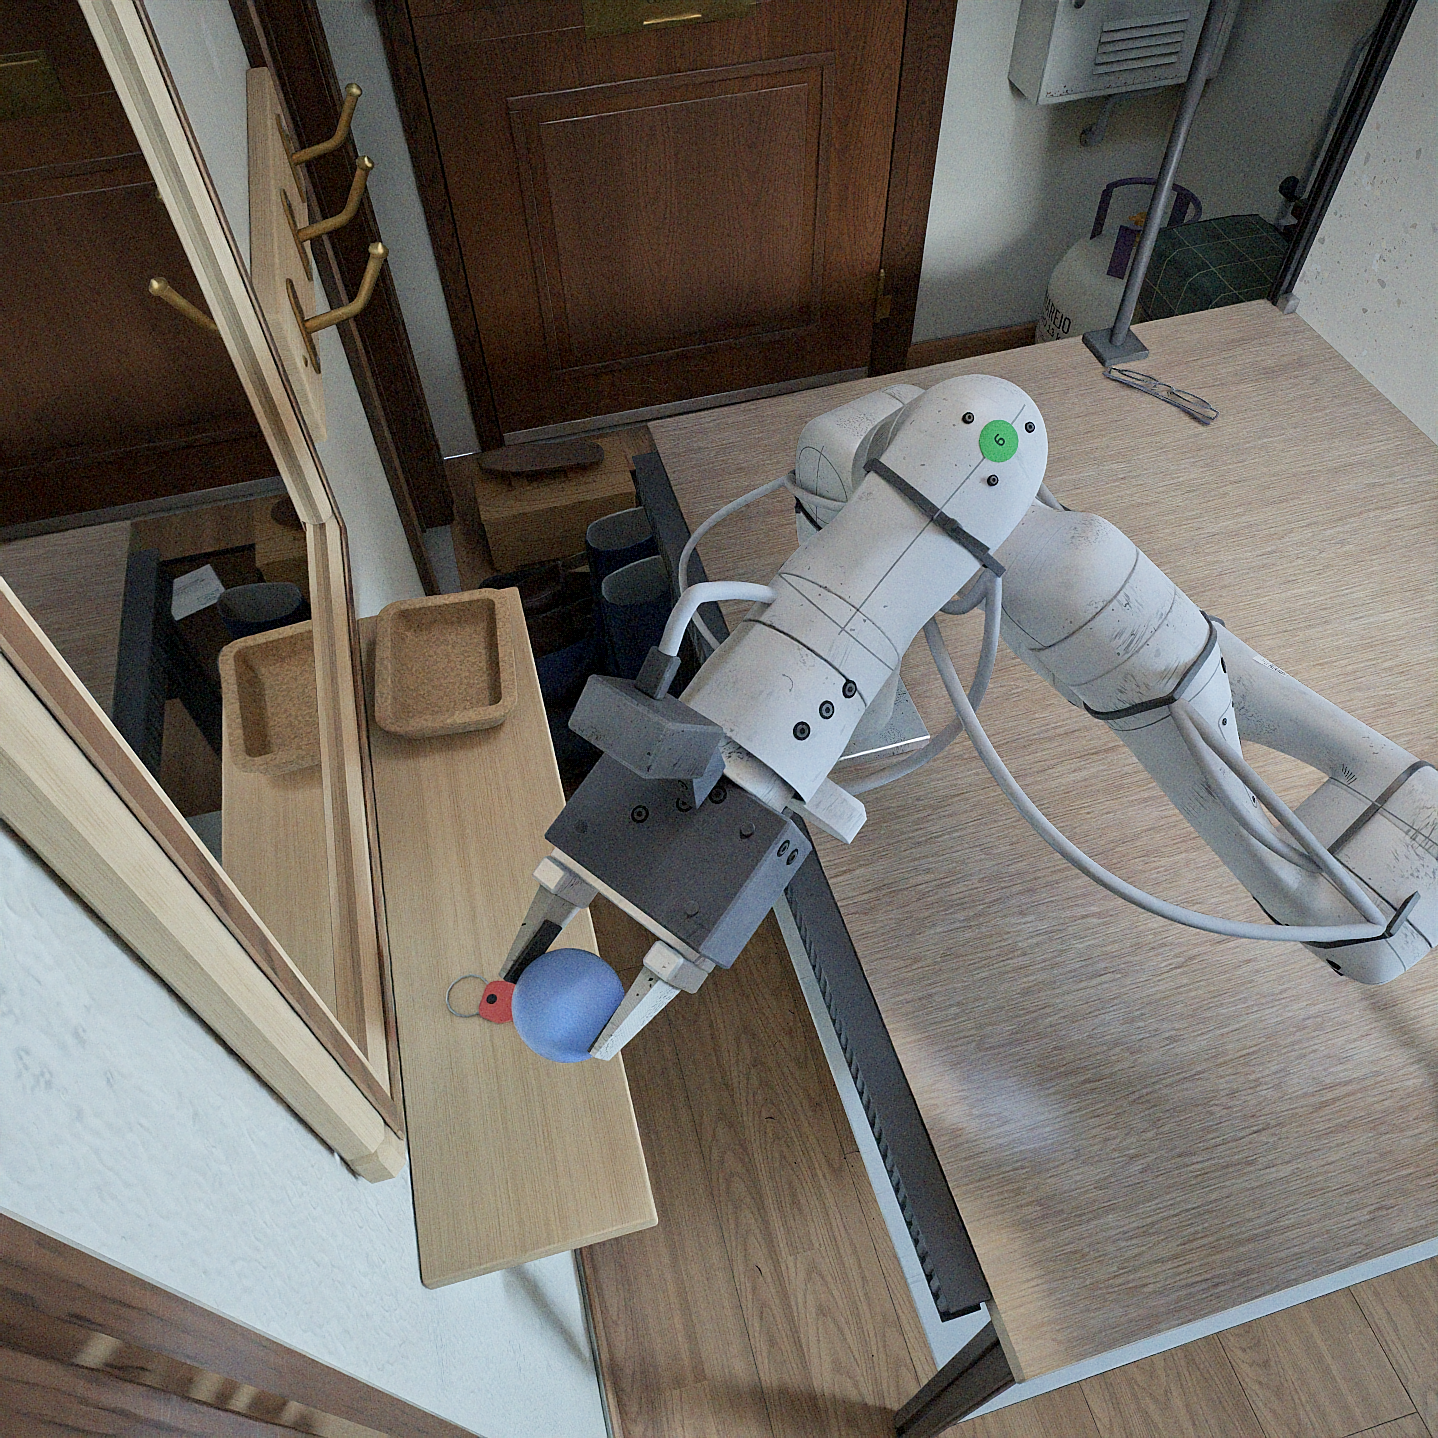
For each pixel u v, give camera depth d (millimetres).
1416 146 1201
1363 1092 831
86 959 276
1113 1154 809
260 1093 381
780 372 2534
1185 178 2302
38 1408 192
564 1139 588
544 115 1972
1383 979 564
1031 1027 867
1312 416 1302
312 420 740
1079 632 519
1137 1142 813
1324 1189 790
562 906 502
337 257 1850
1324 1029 860
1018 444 480
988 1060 853
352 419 1074
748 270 2308
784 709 471
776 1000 1703
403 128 1940
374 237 1859
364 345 1983
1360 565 1156
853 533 486
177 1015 325
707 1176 1551
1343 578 1145
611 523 1846
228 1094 351
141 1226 273
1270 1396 1376
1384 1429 1353
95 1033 272
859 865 958
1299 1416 1363
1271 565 1159
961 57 2096
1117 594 513
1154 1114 825
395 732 721
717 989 1717
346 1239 442
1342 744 576
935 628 543
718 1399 1390
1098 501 1224
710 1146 1575
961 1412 1033
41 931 257
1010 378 1360
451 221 2075
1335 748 580
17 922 247
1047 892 938
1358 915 548
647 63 1949
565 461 2166
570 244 2165
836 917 932
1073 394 1338
